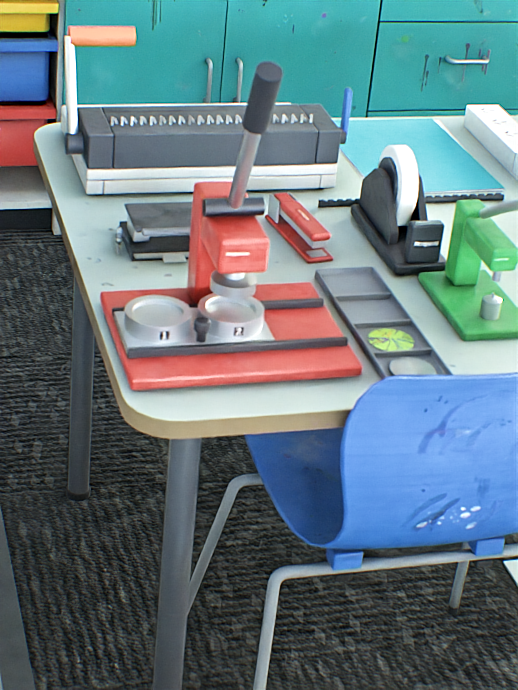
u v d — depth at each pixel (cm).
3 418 289.1
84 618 240.4
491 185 234.4
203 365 175.0
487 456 179.0
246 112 164.3
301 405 172.9
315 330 184.7
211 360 176.1
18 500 266.4
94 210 214.3
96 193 217.5
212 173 220.7
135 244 202.2
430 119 257.7
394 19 353.8
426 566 260.0
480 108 254.1
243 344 178.1
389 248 207.0
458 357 186.0
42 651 232.8
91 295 191.8
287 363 177.0
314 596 250.2
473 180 235.6
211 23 342.6
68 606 242.6
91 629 238.2
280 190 226.2
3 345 313.3
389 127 252.6
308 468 207.9
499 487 183.7
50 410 293.0
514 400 172.9
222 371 174.1
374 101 363.2
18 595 243.9
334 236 213.6
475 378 168.3
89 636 236.7
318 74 355.8
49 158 229.2
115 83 343.9
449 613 249.4
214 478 277.6
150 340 176.4
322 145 223.0
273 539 262.9
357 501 180.2
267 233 212.6
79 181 222.7
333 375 177.6
